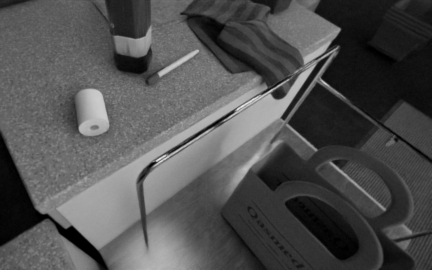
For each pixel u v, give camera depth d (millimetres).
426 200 1313
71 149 353
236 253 612
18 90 404
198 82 456
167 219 642
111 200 433
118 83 435
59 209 340
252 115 638
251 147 798
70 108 394
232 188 710
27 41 475
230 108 498
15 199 1111
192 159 569
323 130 1531
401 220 375
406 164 1436
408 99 1779
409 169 1418
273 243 506
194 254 601
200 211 663
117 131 378
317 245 397
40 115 381
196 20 551
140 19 369
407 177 1385
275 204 438
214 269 587
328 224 504
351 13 2440
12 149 344
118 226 560
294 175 517
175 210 658
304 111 1608
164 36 527
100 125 354
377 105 1710
